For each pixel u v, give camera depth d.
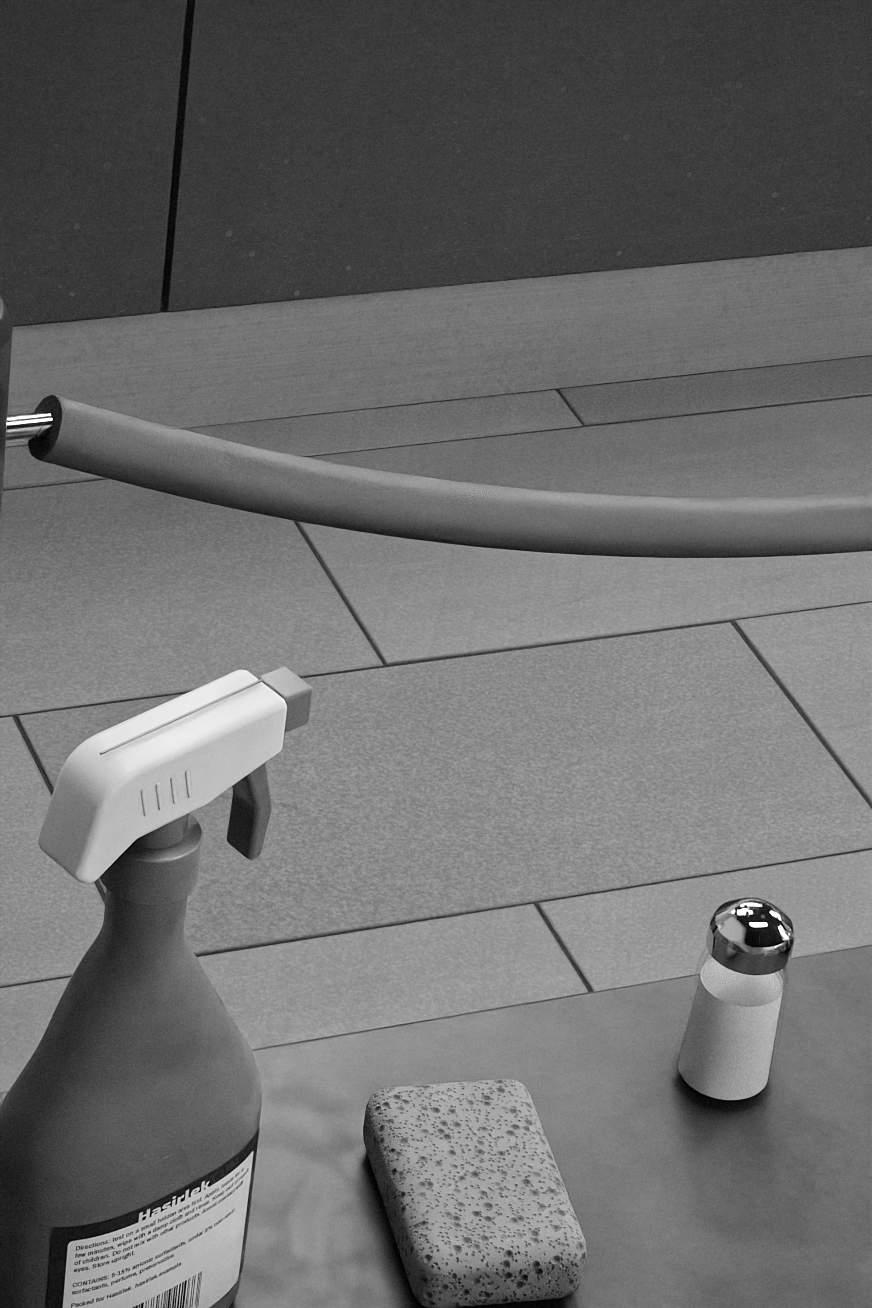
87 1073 1.272
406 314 3.311
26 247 3.118
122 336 3.214
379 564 3.156
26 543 3.122
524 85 3.208
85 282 3.159
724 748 3.000
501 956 2.754
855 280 3.477
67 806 1.217
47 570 3.093
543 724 2.998
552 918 2.797
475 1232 1.394
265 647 3.040
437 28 3.143
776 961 1.474
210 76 3.089
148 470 1.595
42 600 3.057
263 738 1.244
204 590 3.096
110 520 3.164
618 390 3.433
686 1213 1.460
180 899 1.256
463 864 2.838
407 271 3.274
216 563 3.130
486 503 1.681
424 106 3.183
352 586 3.124
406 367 3.344
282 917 2.762
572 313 3.378
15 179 3.077
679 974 2.761
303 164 3.172
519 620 3.112
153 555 3.129
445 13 3.137
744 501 1.749
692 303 3.422
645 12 3.211
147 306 3.196
